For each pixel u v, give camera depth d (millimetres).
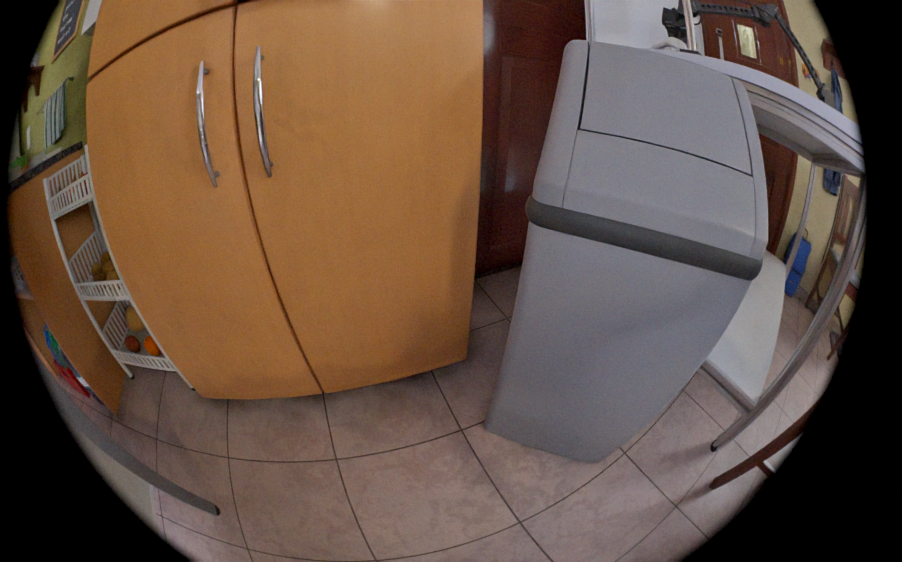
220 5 252
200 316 408
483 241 1163
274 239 424
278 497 313
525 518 311
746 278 177
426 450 528
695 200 223
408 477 451
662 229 246
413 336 616
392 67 396
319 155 406
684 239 230
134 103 235
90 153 196
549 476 418
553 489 377
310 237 447
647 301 276
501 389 476
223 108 322
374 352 595
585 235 298
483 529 298
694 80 254
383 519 325
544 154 330
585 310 330
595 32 660
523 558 184
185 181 329
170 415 387
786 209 687
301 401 628
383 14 358
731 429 203
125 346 446
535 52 932
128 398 310
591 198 286
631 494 268
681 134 250
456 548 246
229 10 263
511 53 903
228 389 489
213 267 394
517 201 1154
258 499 280
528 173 1122
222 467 325
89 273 368
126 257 298
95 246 419
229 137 341
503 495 389
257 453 423
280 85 346
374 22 359
